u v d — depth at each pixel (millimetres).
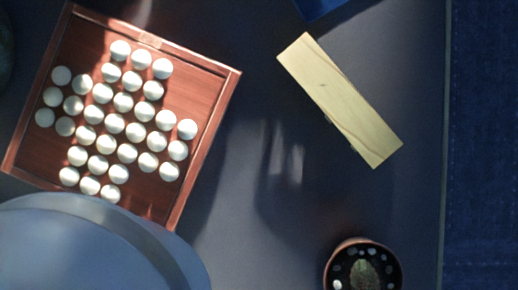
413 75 670
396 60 669
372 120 641
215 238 690
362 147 644
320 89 640
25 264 146
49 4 674
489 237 1591
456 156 1576
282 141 679
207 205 687
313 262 689
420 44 667
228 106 678
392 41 668
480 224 1588
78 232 178
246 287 693
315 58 638
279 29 670
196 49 674
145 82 651
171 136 655
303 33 670
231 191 685
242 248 690
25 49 679
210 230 689
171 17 672
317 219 685
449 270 1600
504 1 1542
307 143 679
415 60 669
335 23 668
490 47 1552
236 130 680
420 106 673
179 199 659
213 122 651
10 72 675
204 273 252
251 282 693
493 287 1601
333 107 642
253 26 671
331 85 639
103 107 654
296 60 639
